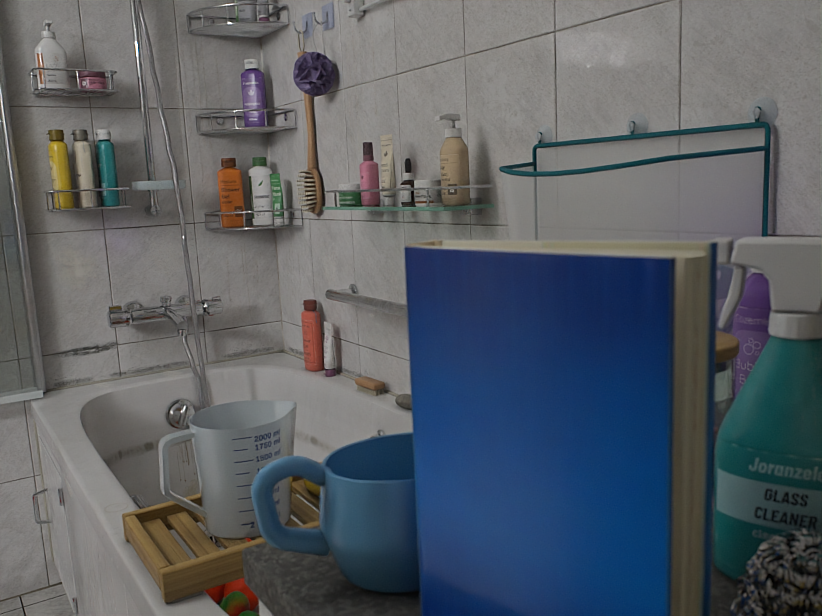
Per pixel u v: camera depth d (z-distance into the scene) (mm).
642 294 332
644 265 329
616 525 359
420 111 1628
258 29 2161
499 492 409
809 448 468
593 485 364
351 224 1955
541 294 369
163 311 2120
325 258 2104
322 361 2146
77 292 2080
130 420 2084
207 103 2216
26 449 2055
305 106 2031
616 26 1161
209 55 2203
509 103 1387
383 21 1704
